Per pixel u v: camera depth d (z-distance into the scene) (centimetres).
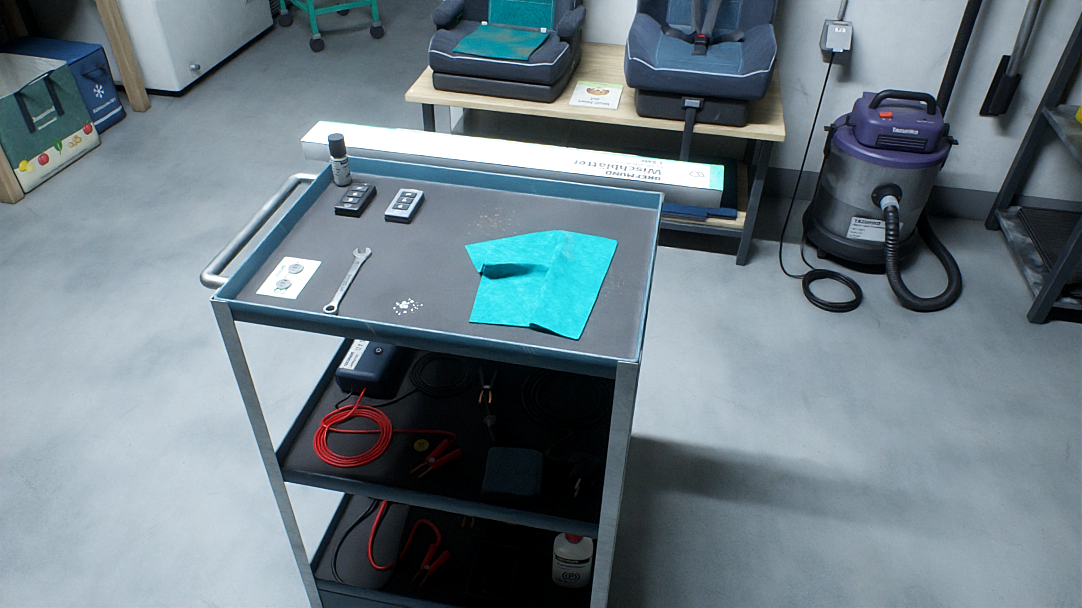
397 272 105.4
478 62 216.8
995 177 263.1
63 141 284.8
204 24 343.7
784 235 263.9
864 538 169.9
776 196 283.8
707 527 171.2
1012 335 225.2
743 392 204.4
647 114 214.2
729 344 219.3
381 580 138.7
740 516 173.7
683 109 211.2
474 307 99.4
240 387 105.2
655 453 187.4
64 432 188.4
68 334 216.3
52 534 166.0
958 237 265.4
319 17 423.5
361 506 151.0
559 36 219.7
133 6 311.4
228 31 362.3
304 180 122.0
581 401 132.2
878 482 182.0
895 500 178.1
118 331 217.7
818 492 179.4
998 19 232.6
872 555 166.6
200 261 244.6
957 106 250.9
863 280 244.7
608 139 282.7
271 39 396.1
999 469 185.9
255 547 164.7
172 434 188.7
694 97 207.9
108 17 301.5
